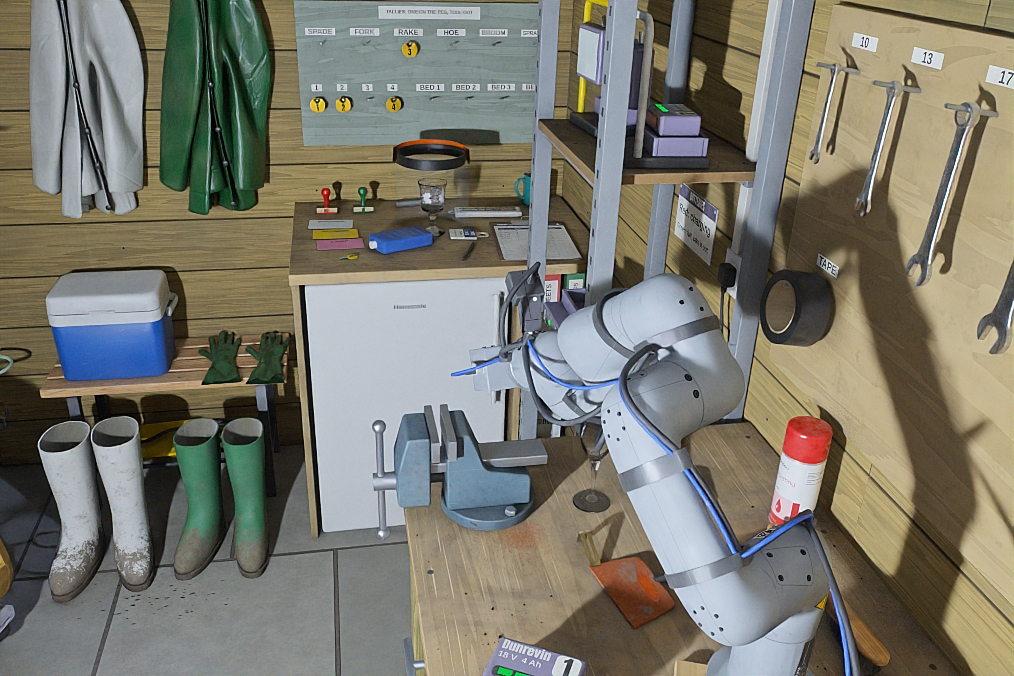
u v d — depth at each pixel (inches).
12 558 100.75
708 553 31.62
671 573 32.86
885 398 47.12
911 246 44.30
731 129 65.28
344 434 98.56
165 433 112.68
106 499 111.14
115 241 106.89
